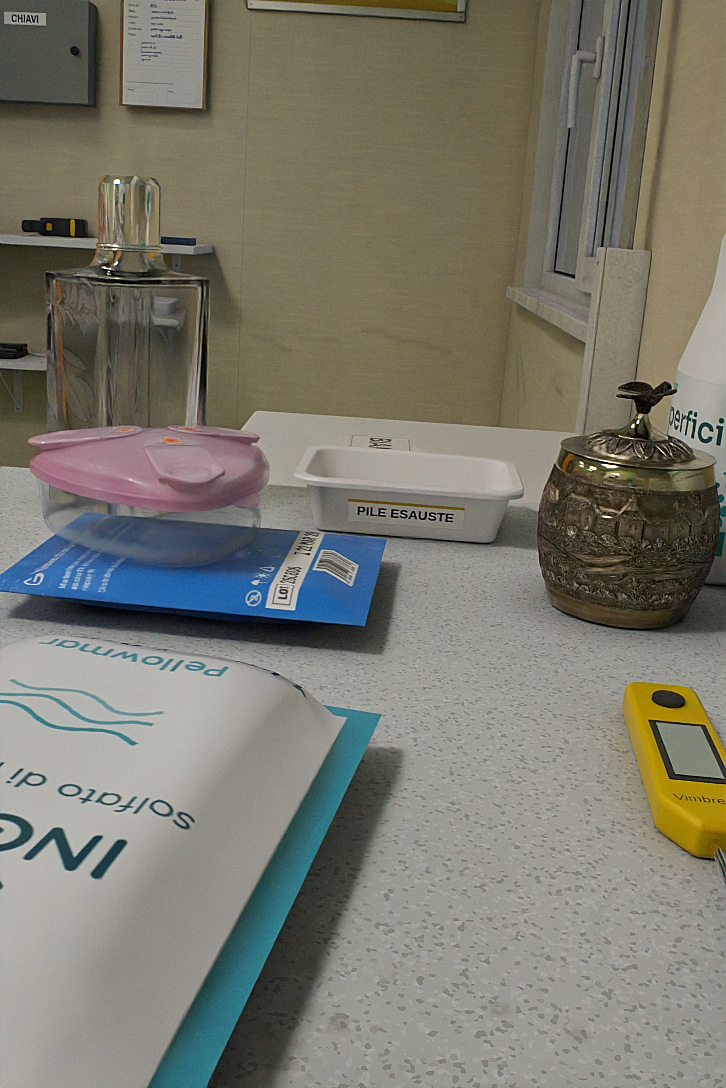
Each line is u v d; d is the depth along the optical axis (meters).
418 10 2.614
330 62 2.667
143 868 0.235
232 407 2.938
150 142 2.738
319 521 0.659
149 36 2.631
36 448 2.990
